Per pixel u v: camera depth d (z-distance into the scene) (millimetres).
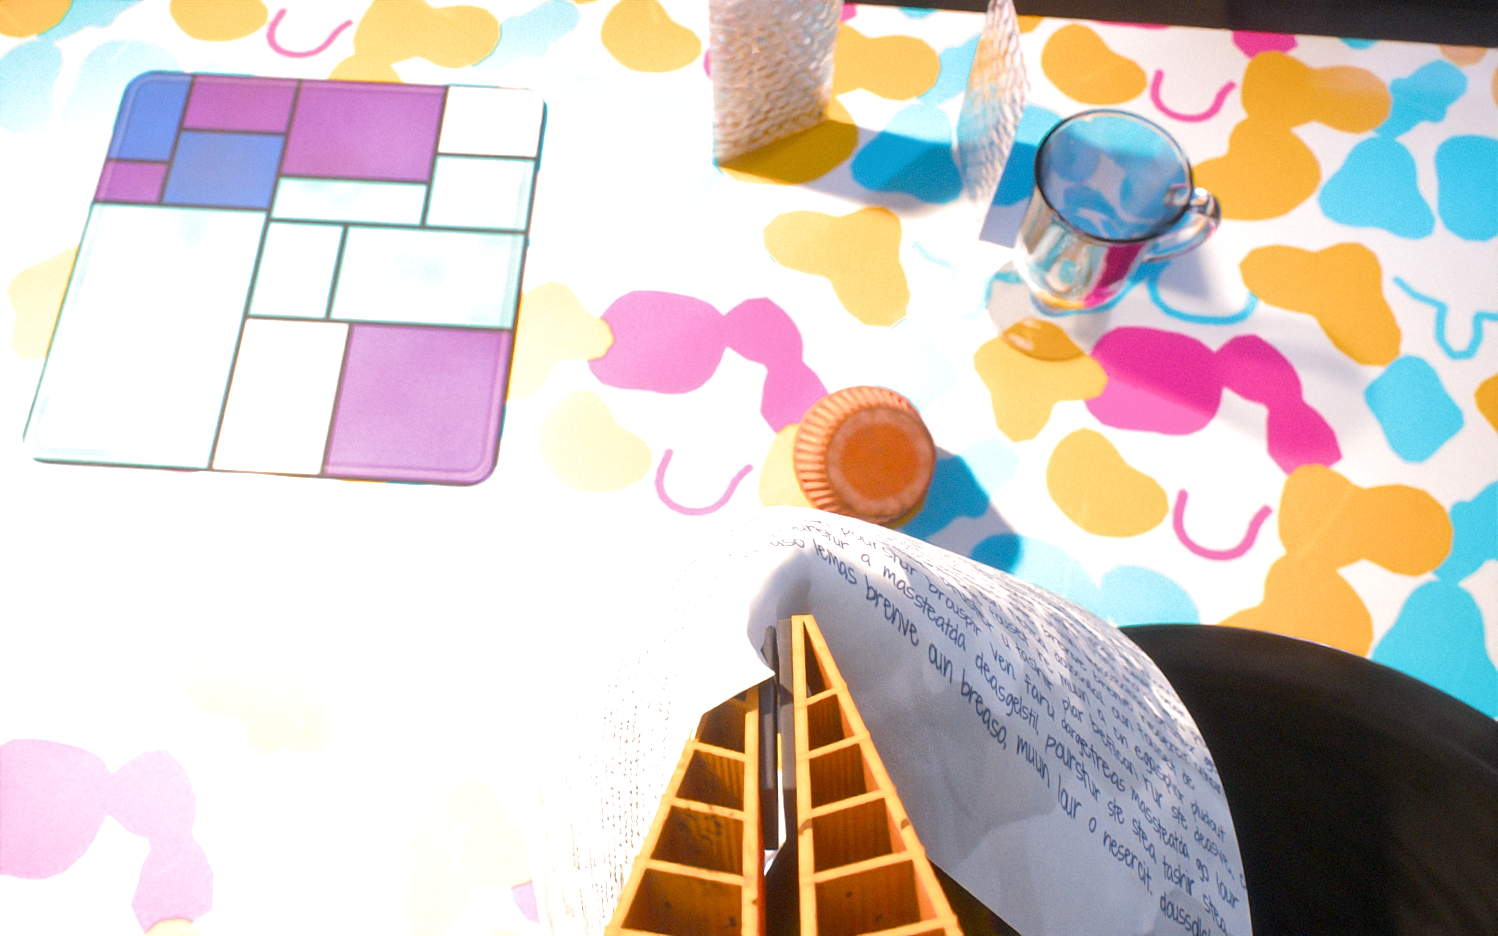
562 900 369
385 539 685
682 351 729
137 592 674
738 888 145
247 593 674
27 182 775
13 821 628
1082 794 254
